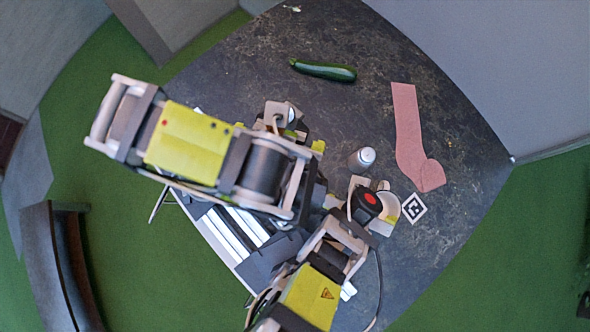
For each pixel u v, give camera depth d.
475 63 0.550
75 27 1.425
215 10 1.523
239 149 0.242
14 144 1.474
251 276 0.535
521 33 0.347
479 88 0.598
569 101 0.313
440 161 0.631
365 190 0.386
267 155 0.247
